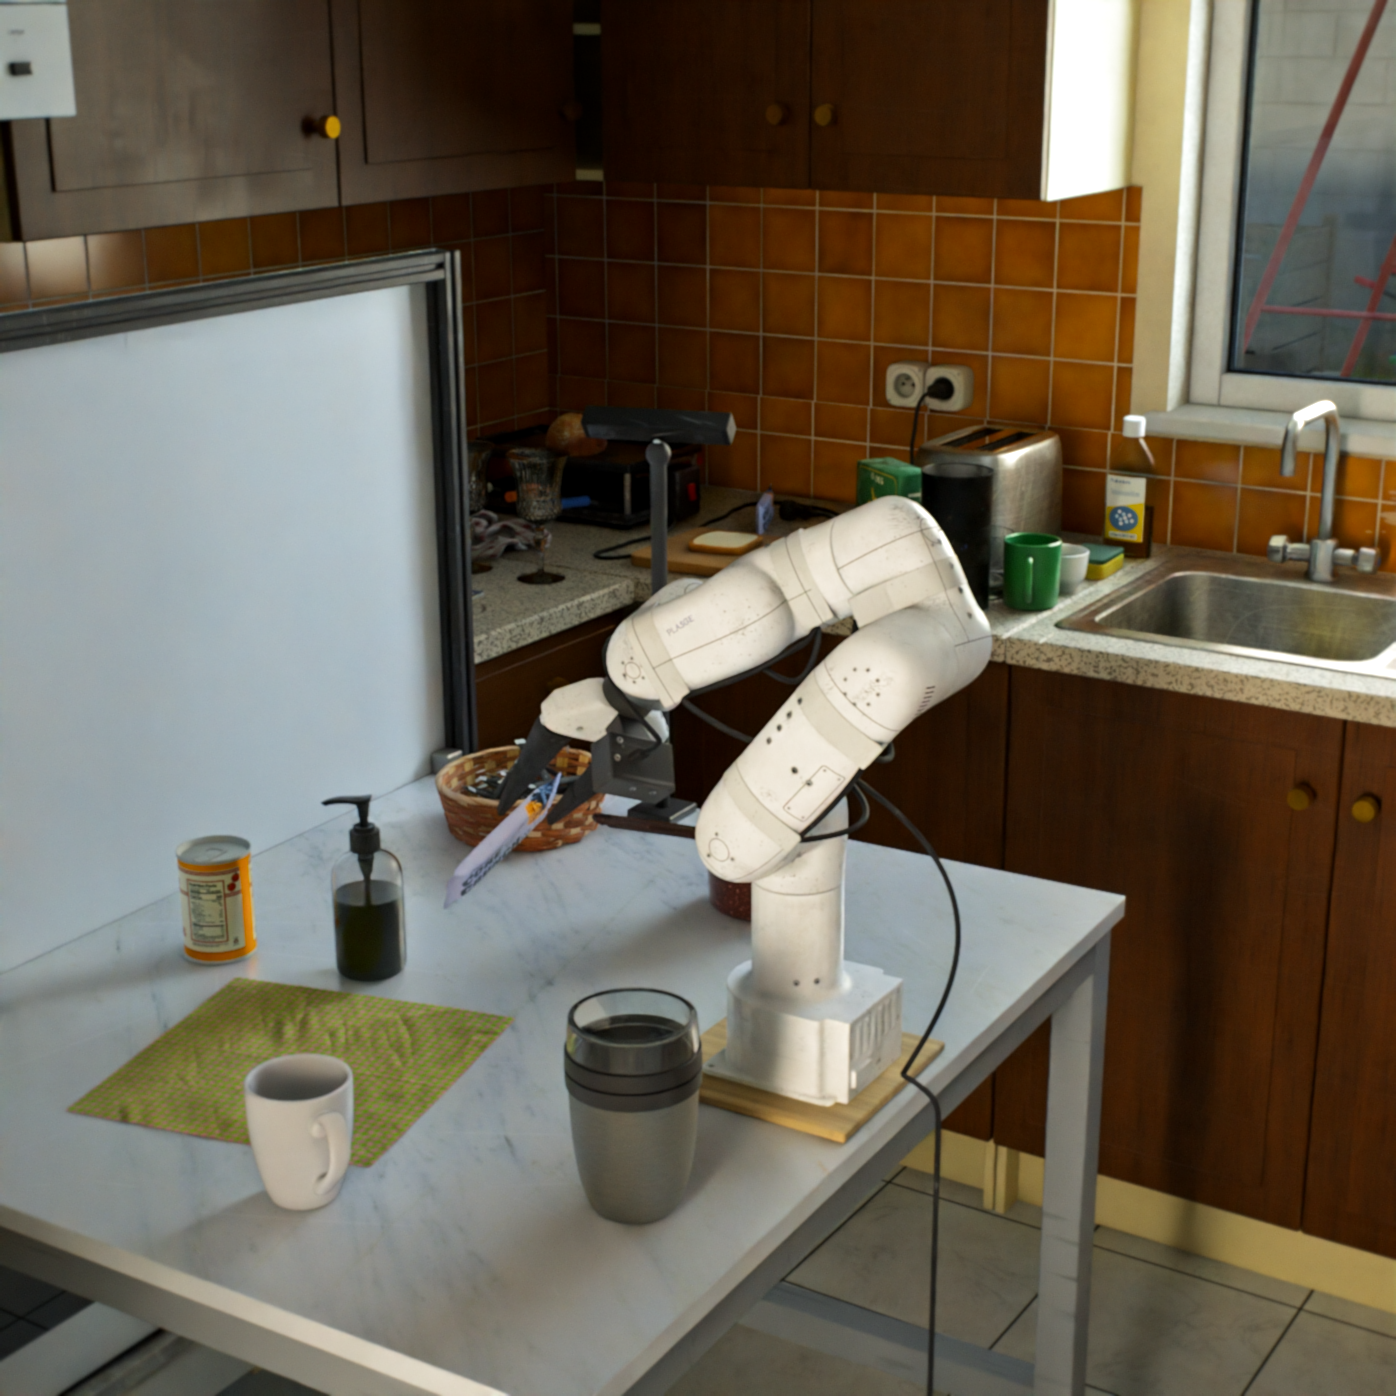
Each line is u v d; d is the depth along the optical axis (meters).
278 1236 1.684
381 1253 1.661
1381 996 2.822
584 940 2.217
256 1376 2.883
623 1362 1.526
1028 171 3.084
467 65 3.202
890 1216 3.257
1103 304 3.417
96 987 2.115
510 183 3.336
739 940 2.215
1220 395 3.449
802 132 3.261
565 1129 1.843
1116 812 2.960
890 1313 3.015
